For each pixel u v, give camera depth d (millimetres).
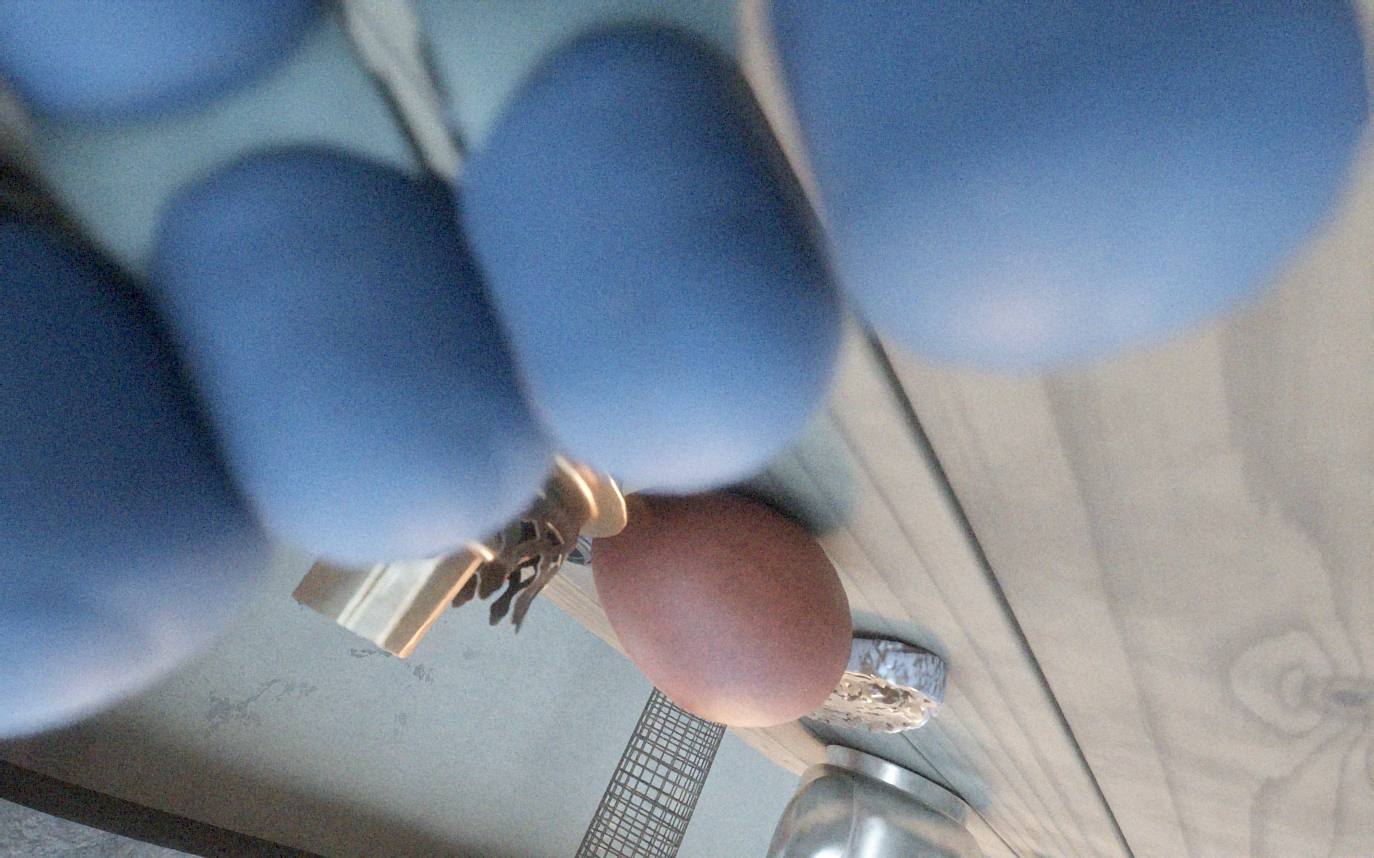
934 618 179
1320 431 78
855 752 390
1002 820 375
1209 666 133
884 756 377
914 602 176
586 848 343
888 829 343
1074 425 96
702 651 132
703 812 675
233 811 362
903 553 156
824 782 355
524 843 507
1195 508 98
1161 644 135
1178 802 210
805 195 90
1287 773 157
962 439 110
